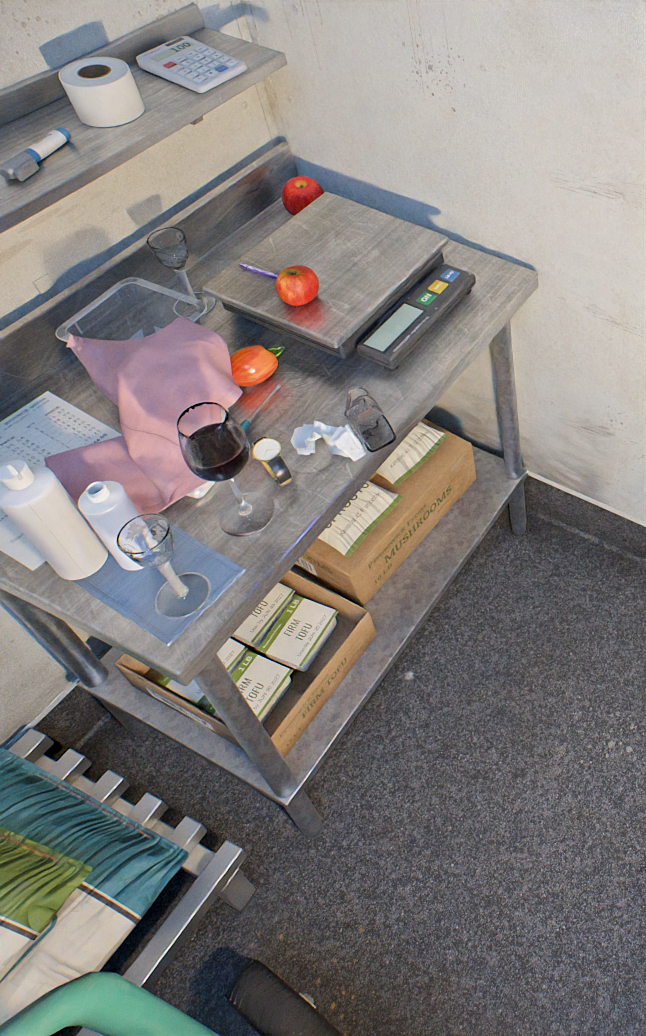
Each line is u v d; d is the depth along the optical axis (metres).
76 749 1.927
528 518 2.376
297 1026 1.440
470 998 1.659
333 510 1.349
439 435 2.037
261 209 1.807
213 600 1.215
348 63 1.626
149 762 1.912
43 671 1.785
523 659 2.104
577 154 1.523
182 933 1.550
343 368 1.527
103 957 1.467
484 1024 1.636
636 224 1.566
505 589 2.228
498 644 2.127
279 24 1.640
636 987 1.680
